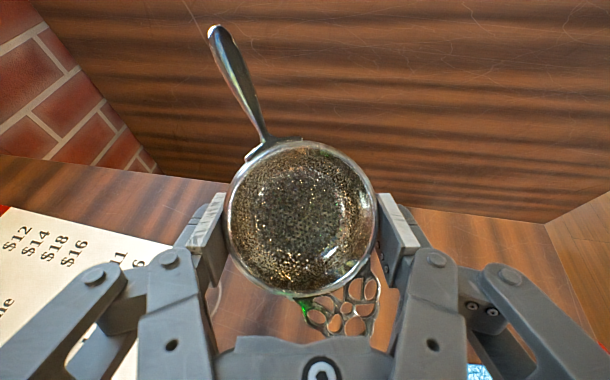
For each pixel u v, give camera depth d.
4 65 0.368
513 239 0.281
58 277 0.248
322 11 0.331
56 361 0.052
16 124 0.391
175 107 0.516
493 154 0.496
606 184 0.519
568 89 0.369
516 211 0.647
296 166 0.118
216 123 0.538
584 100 0.379
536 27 0.311
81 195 0.308
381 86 0.409
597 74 0.346
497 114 0.421
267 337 0.055
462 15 0.312
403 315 0.056
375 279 0.099
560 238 1.088
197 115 0.526
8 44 0.369
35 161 0.338
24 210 0.291
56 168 0.332
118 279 0.068
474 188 0.594
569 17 0.298
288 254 0.119
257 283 0.095
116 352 0.068
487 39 0.330
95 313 0.061
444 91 0.400
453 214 0.298
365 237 0.103
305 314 0.096
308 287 0.099
